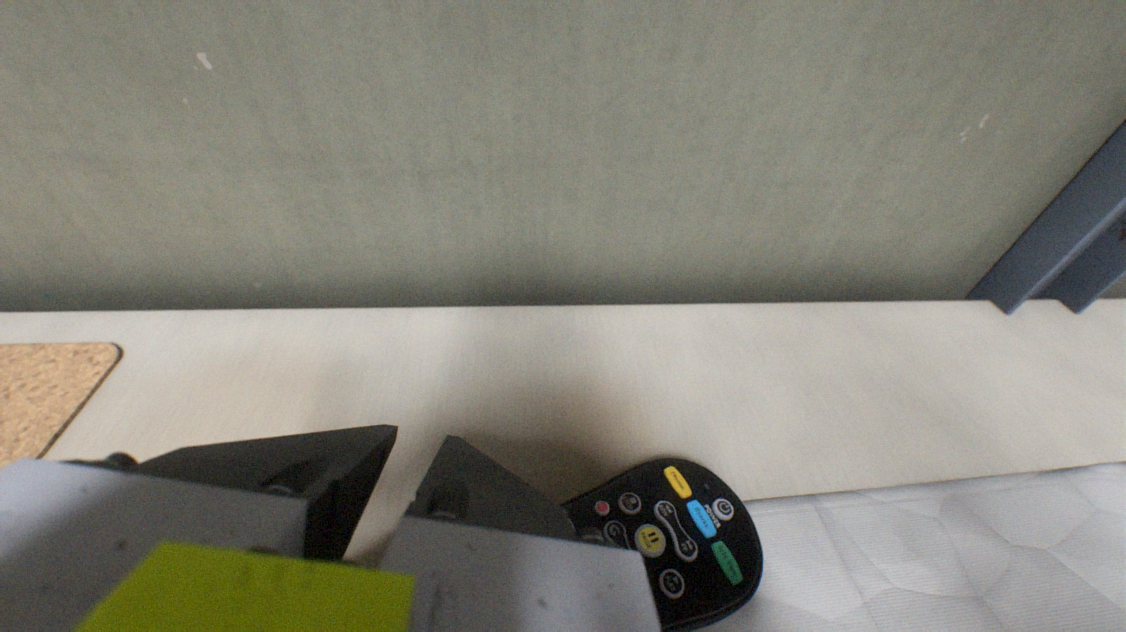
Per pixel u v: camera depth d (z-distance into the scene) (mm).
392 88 213
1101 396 266
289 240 267
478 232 272
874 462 227
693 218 276
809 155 253
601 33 204
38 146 220
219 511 68
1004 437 242
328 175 241
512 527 83
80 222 249
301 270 282
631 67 214
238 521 67
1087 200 268
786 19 205
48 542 58
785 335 289
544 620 64
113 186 236
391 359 259
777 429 238
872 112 238
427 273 291
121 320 270
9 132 214
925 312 312
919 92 232
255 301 297
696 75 219
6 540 57
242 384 241
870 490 215
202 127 219
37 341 255
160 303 292
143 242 261
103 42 192
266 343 262
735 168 255
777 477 219
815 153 252
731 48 212
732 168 255
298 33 195
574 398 246
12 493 63
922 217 288
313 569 51
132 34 191
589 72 215
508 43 204
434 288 300
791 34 209
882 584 186
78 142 220
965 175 269
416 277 293
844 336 291
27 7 182
